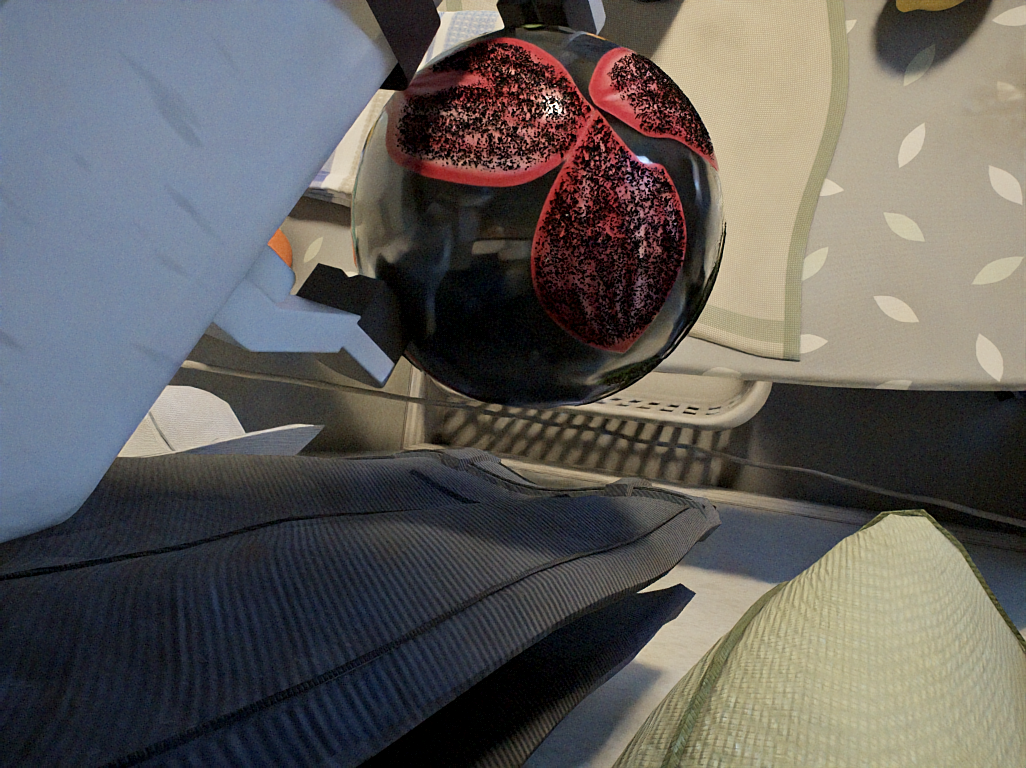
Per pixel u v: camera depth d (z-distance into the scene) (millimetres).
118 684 79
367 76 102
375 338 131
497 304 124
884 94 442
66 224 73
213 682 83
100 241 77
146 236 81
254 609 101
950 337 415
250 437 323
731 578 592
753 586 571
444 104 124
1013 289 405
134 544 139
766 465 956
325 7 92
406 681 95
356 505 215
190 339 90
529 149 117
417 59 109
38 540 133
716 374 472
